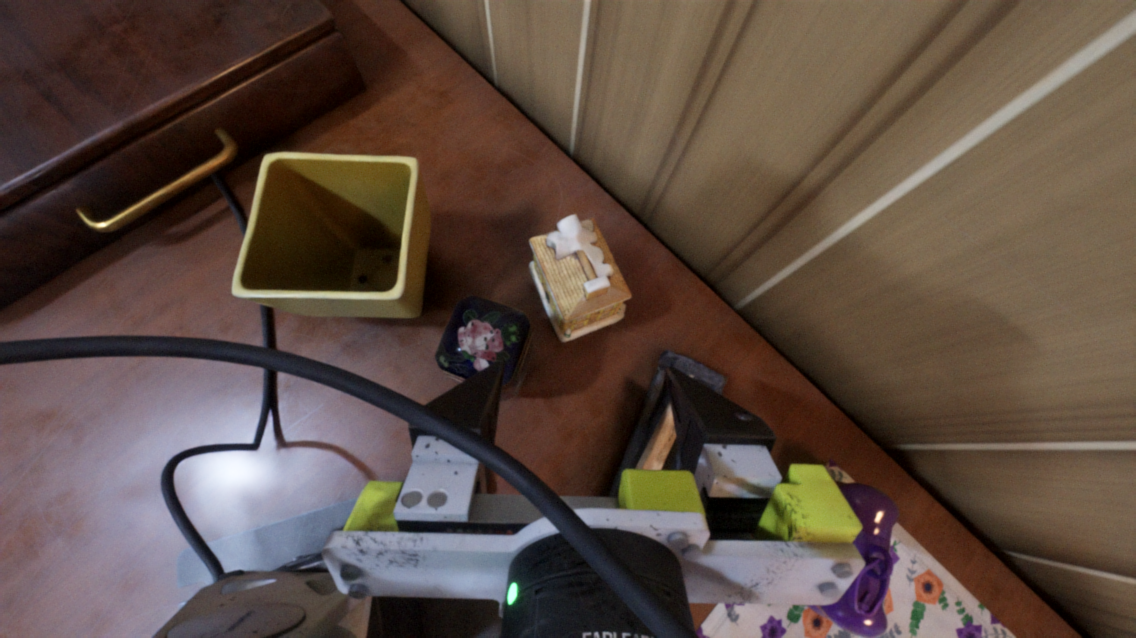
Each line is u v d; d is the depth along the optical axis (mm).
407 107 360
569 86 316
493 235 328
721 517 146
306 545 247
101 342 83
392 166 242
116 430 268
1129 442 183
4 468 257
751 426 153
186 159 300
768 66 194
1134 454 185
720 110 230
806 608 262
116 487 258
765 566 126
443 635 238
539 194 342
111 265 300
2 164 246
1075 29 120
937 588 270
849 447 295
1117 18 113
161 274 301
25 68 268
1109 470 198
